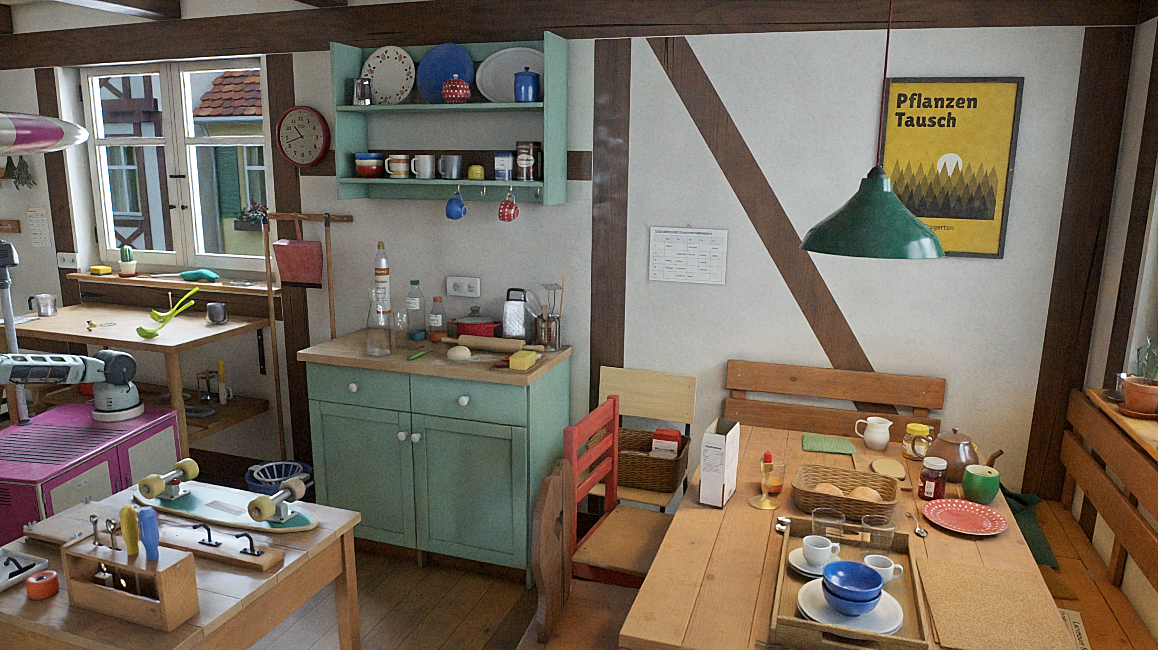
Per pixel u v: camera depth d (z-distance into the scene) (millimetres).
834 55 2662
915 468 2278
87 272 4042
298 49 3328
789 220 2824
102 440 2757
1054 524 2543
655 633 1469
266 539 1788
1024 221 2578
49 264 4087
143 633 1419
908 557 1730
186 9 3474
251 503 1802
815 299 2852
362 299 3485
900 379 2769
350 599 1947
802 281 2854
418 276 3368
